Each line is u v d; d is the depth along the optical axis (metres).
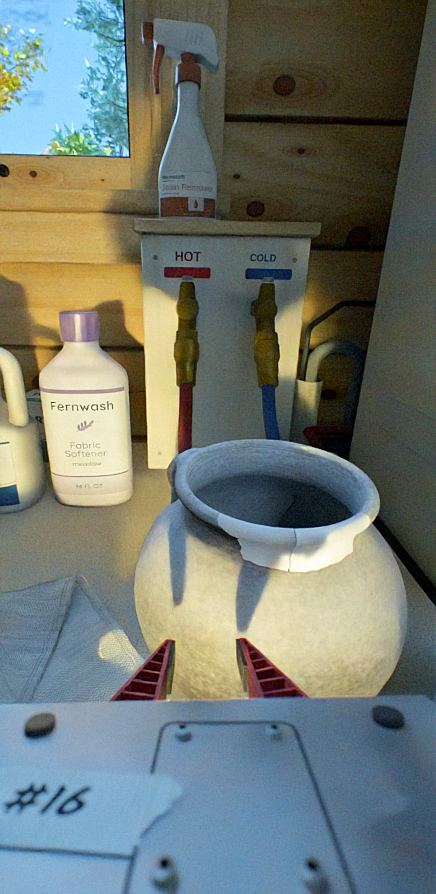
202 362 0.579
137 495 0.562
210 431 0.619
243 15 0.533
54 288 0.656
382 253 0.659
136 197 0.573
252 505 0.383
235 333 0.564
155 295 0.544
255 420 0.614
